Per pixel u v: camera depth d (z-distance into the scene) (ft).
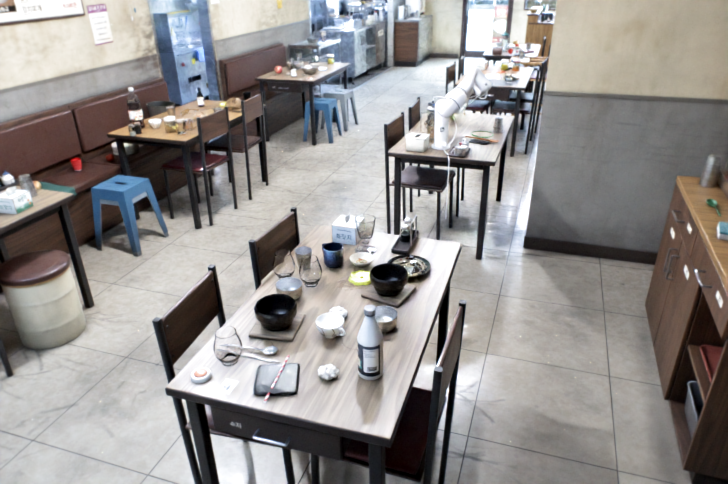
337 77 32.737
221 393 5.350
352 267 7.520
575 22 10.729
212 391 5.377
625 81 10.897
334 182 17.121
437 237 13.055
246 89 21.861
